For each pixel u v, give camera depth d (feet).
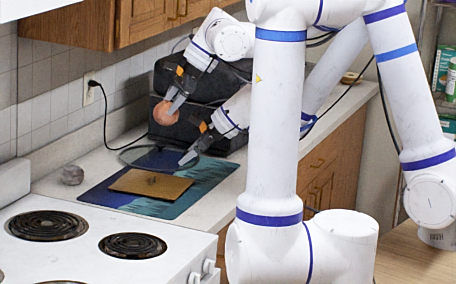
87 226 9.995
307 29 8.563
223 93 11.885
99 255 9.415
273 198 8.051
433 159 9.668
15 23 10.216
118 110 12.479
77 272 9.064
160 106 10.100
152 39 13.082
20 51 10.360
